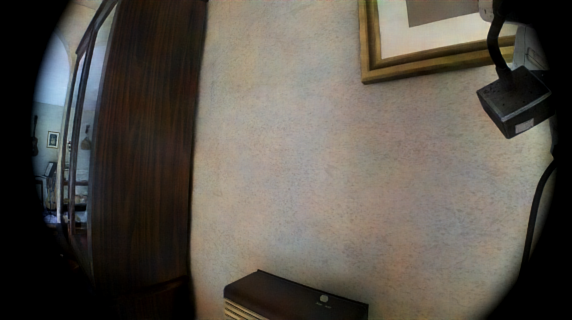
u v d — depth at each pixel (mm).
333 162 529
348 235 489
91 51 933
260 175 658
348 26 545
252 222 656
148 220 705
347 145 514
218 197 758
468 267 354
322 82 571
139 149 700
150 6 733
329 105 552
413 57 430
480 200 359
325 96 561
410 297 401
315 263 526
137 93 701
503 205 337
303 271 542
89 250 587
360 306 376
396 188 444
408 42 447
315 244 532
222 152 771
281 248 587
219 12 889
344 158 515
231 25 827
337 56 554
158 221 732
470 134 379
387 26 475
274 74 670
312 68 593
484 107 170
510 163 338
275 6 702
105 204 607
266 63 695
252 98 714
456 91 399
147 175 715
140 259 670
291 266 563
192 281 805
